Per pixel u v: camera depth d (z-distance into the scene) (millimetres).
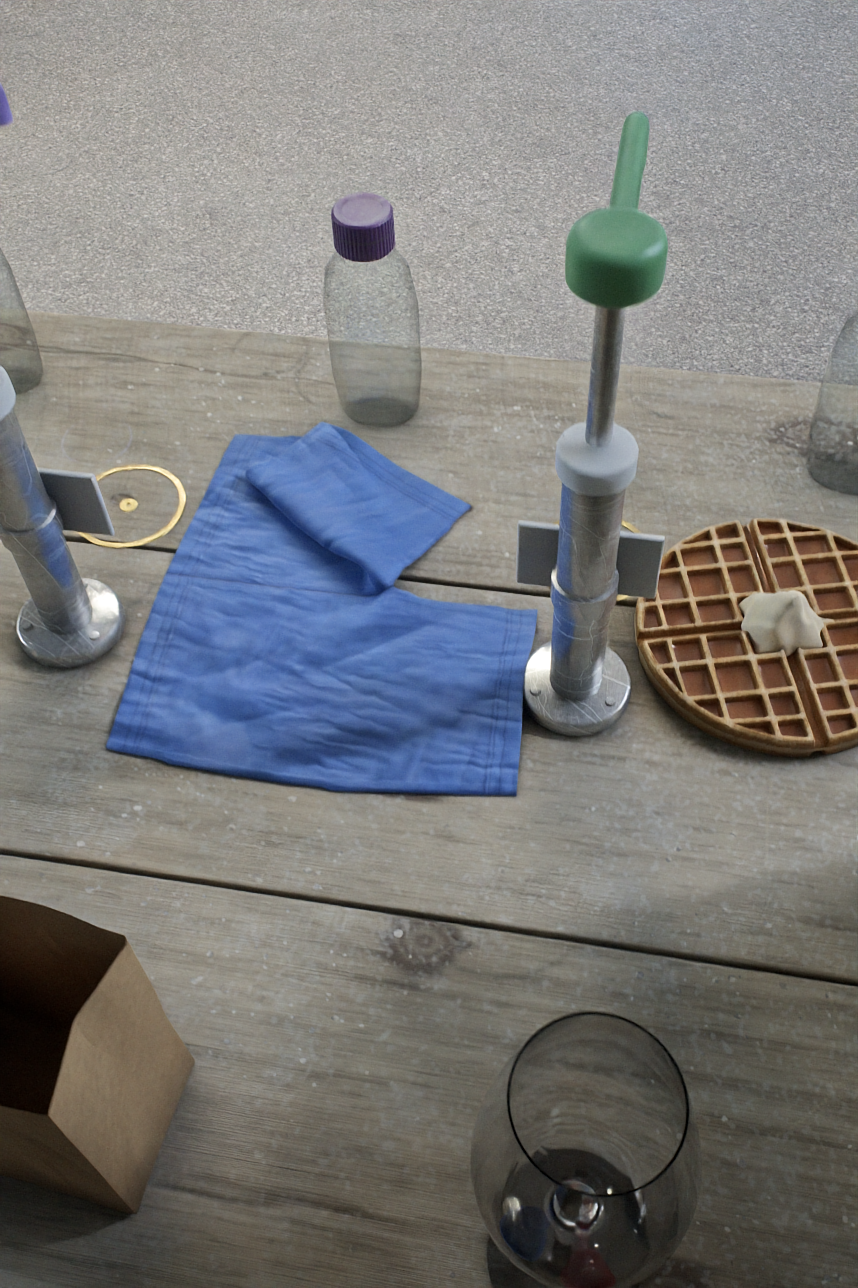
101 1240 583
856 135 2741
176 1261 577
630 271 499
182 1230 585
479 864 694
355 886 689
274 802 723
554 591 677
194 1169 601
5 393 645
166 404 937
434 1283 567
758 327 2357
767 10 3091
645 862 692
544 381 938
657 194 2633
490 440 901
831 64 2925
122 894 691
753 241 2521
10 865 705
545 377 941
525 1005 645
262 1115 615
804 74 2902
